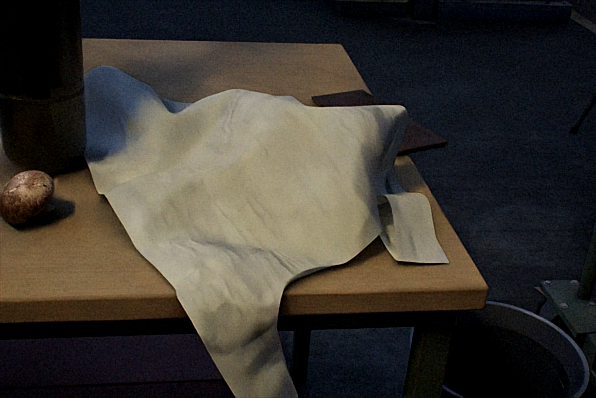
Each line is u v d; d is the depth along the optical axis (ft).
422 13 13.767
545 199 8.098
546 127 9.842
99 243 2.024
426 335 2.071
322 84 3.176
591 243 5.485
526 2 14.192
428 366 2.123
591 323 5.403
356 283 1.940
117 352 3.306
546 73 11.735
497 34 13.426
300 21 13.335
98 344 3.343
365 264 2.019
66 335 1.919
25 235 2.034
